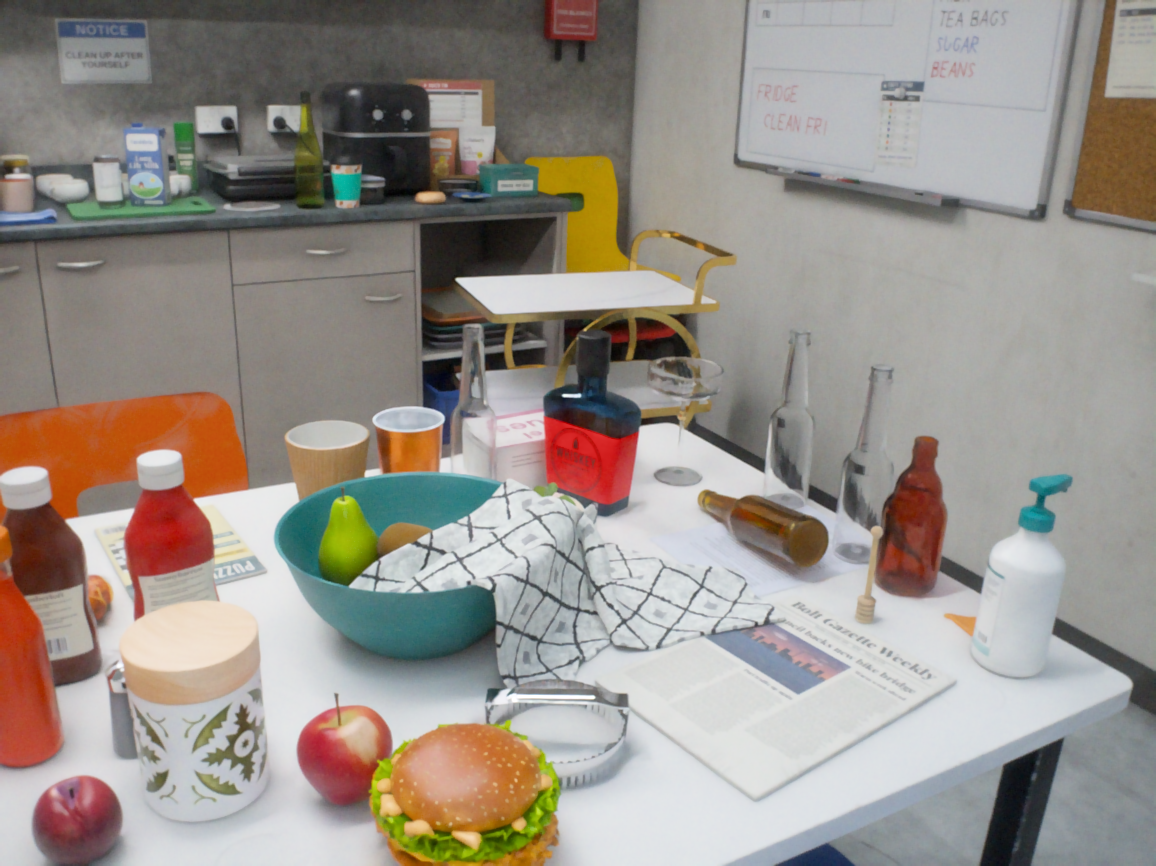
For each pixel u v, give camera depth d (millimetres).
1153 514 2141
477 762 727
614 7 3507
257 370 2727
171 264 2533
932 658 1039
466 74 3332
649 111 3583
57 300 2430
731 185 3243
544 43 3427
